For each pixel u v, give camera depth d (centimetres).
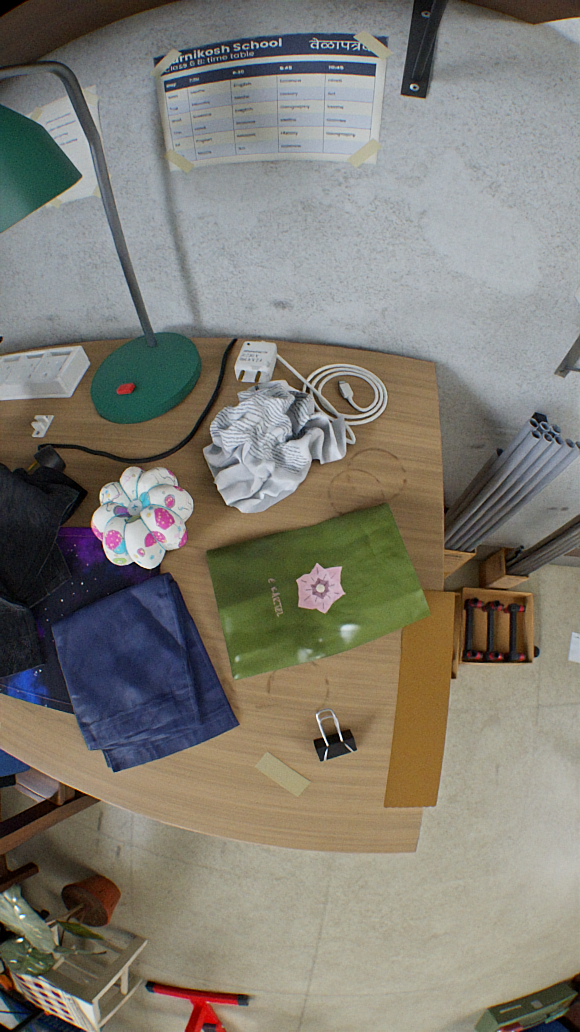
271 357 40.0
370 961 56.8
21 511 28.9
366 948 59.8
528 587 111.1
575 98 10.5
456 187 24.5
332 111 18.7
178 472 36.4
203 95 16.3
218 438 35.1
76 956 40.1
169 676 27.8
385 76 14.5
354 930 63.7
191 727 26.5
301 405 34.1
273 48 11.9
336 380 42.3
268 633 29.1
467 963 53.1
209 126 19.8
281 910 66.6
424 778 26.1
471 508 59.9
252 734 27.2
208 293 40.2
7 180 8.2
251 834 23.4
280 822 24.1
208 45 10.7
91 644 27.9
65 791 46.5
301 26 9.6
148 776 24.7
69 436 37.8
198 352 42.3
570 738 90.4
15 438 37.5
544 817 79.3
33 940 21.3
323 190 27.1
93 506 34.4
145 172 23.8
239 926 62.4
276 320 44.0
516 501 55.1
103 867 65.8
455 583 110.7
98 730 25.0
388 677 29.7
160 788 24.4
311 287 38.9
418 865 74.7
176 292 39.9
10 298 36.6
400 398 41.7
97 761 24.6
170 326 45.4
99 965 40.8
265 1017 38.7
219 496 35.6
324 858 75.7
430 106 16.8
